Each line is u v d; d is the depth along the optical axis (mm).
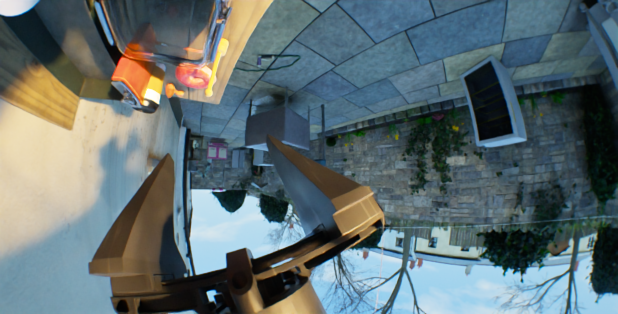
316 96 2097
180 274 59
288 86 1819
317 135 4149
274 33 991
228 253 55
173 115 1644
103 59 110
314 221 88
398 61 1237
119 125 411
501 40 510
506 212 1153
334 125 3425
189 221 4071
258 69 1443
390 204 2864
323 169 85
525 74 621
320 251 63
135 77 125
